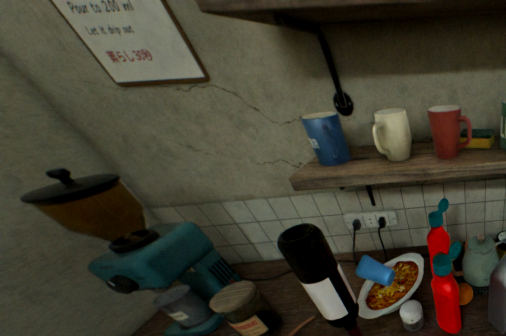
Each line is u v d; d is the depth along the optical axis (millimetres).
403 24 525
